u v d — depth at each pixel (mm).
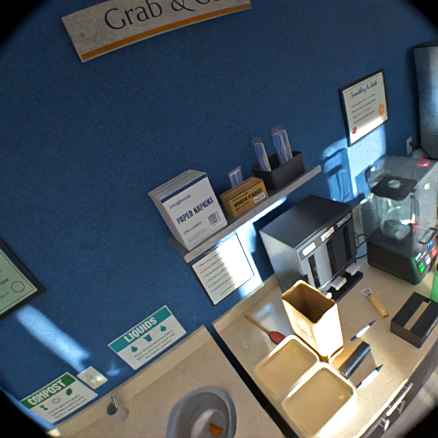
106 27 631
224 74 862
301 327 835
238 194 844
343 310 1014
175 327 1041
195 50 790
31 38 559
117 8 628
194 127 862
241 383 914
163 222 899
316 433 620
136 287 913
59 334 810
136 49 705
